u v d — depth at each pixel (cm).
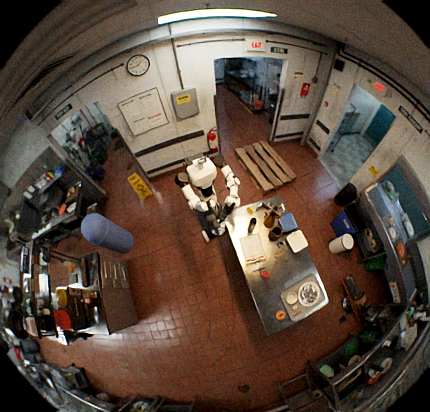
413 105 54.9
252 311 195.0
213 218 119.1
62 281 209.0
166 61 130.8
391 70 57.8
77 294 120.7
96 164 305.7
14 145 72.2
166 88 165.6
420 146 72.9
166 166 294.9
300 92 222.9
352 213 203.8
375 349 67.7
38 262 224.0
